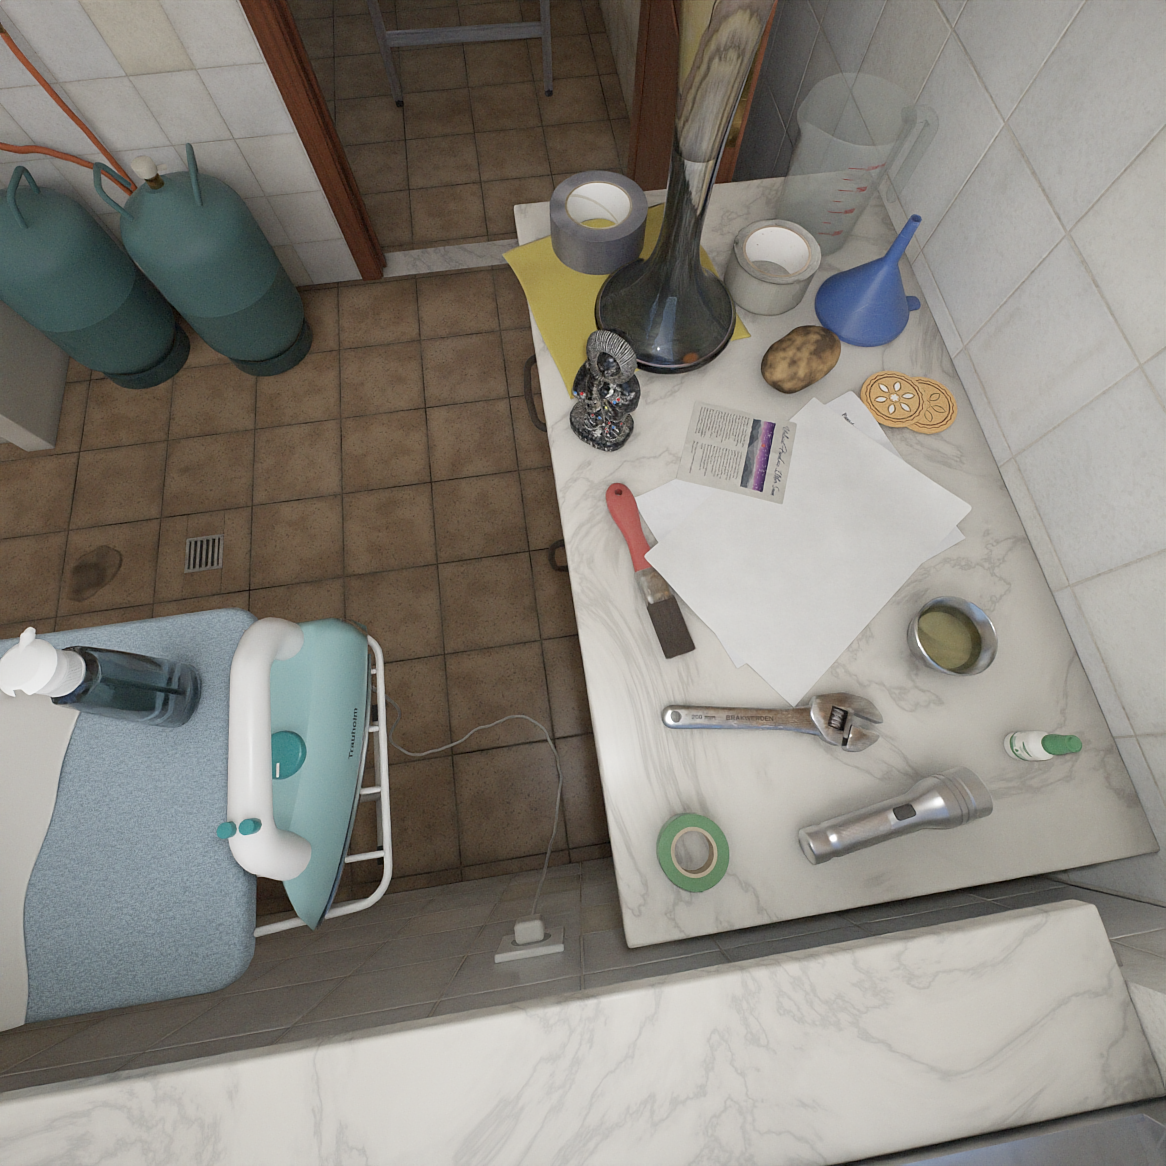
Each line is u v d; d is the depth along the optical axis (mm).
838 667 568
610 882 1029
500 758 1377
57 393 1670
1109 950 411
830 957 409
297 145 1439
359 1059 388
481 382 1717
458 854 1310
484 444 1650
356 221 1639
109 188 1465
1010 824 523
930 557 605
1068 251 526
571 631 1477
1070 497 560
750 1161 372
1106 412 513
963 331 665
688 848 515
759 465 637
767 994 401
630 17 1870
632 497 611
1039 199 547
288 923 528
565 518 617
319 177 1509
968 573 600
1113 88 468
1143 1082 386
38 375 1612
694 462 638
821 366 636
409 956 763
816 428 652
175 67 1252
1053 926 416
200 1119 377
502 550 1547
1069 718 553
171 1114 377
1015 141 564
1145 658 509
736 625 579
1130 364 486
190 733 563
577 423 638
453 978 648
